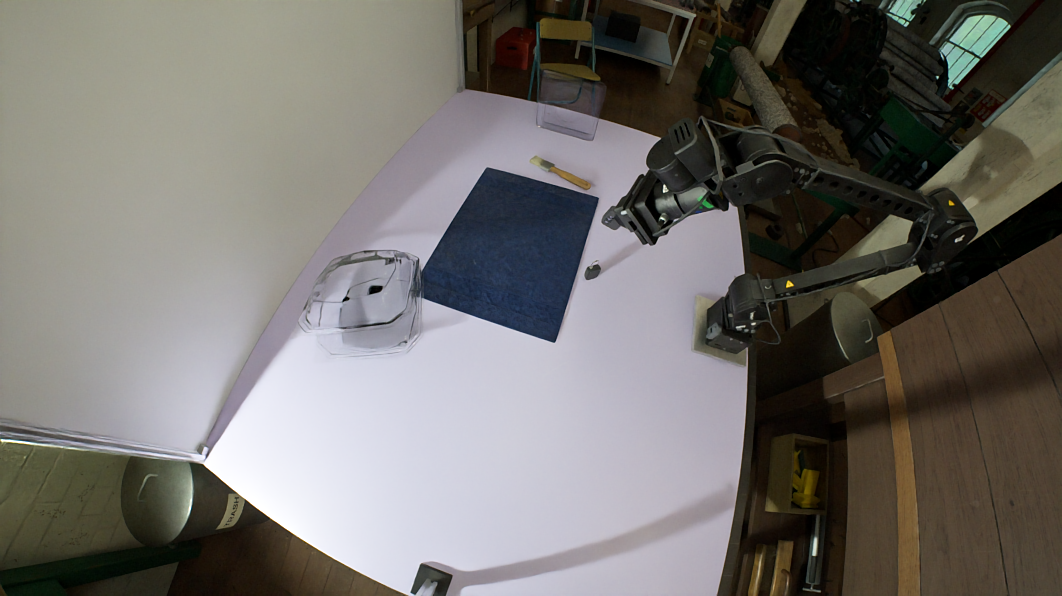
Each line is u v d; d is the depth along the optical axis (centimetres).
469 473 52.9
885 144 346.4
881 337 59.5
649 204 42.8
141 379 32.3
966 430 31.4
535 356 65.2
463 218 80.9
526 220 82.2
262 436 50.2
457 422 57.3
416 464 52.6
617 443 57.7
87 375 23.4
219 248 44.8
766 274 175.4
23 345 15.6
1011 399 25.0
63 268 19.4
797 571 78.9
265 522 89.9
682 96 284.4
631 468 55.3
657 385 64.0
